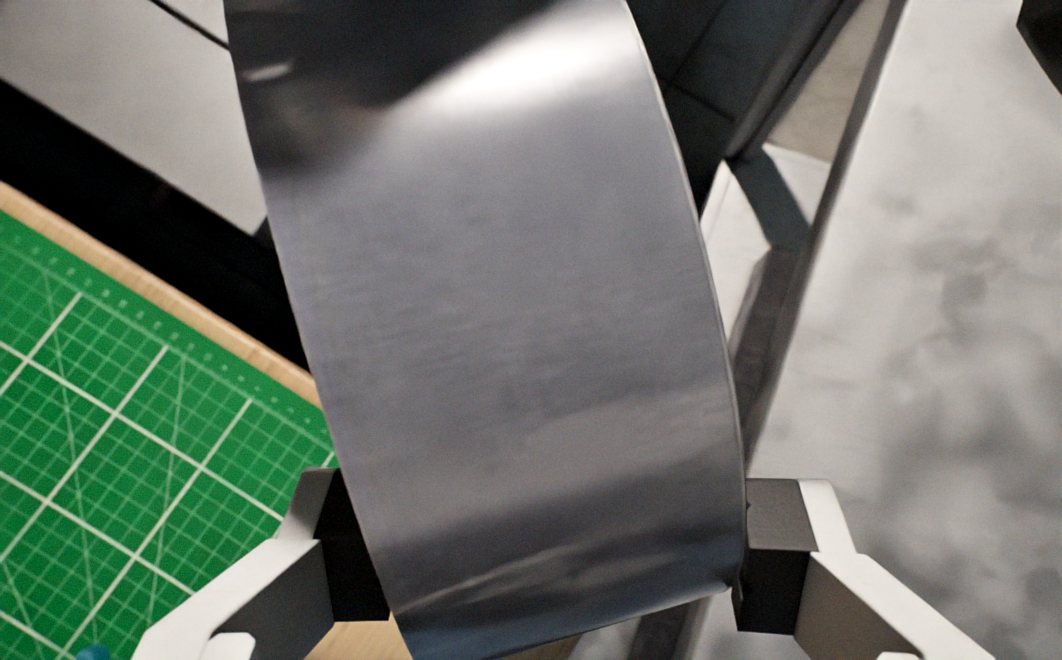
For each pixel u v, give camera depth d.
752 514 0.140
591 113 0.112
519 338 0.110
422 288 0.108
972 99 0.469
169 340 0.486
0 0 0.640
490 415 0.111
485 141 0.111
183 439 0.479
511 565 0.121
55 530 0.473
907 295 0.455
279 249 0.107
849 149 0.477
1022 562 0.439
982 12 0.475
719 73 1.459
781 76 1.035
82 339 0.486
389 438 0.109
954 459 0.445
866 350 0.452
